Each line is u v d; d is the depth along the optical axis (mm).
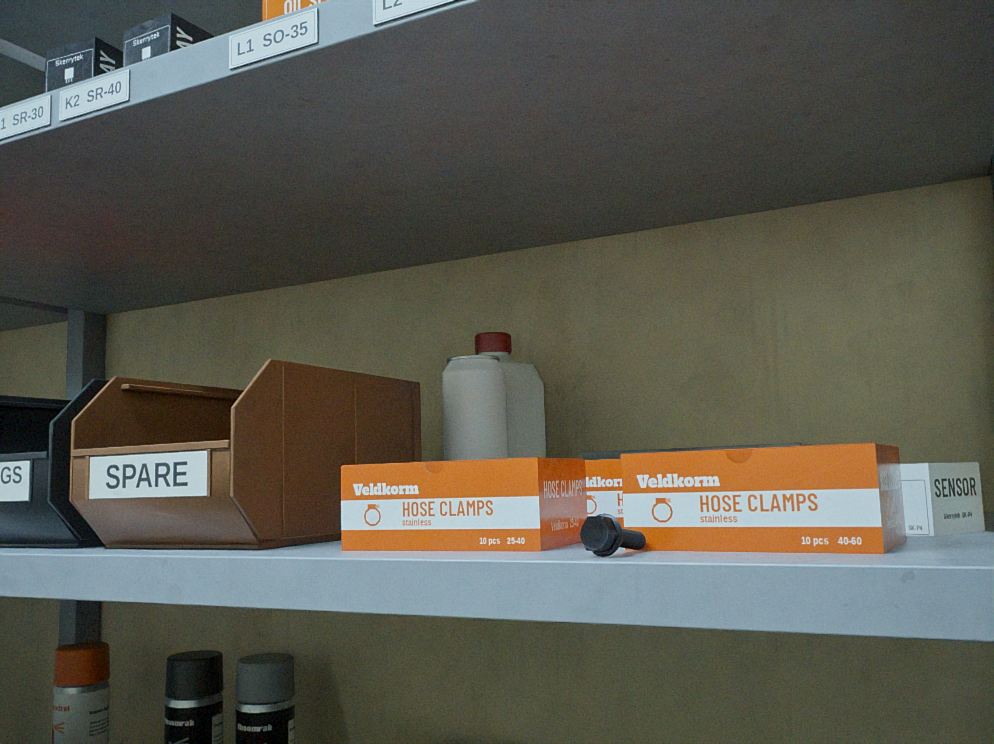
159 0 1129
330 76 578
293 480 610
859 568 379
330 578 500
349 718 1074
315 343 1152
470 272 1057
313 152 708
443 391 800
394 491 539
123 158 708
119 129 652
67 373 1298
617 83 601
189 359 1249
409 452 743
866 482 428
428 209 864
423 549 527
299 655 1116
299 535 611
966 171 801
